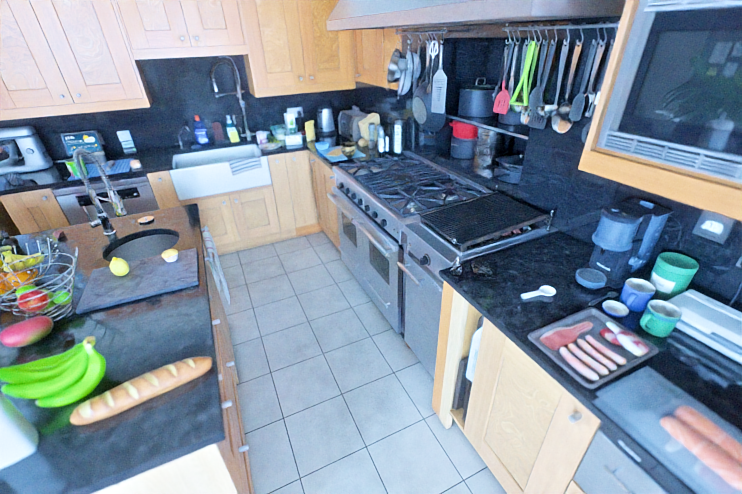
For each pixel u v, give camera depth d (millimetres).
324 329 2449
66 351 1113
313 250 3359
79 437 868
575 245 1563
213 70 2920
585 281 1280
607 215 1185
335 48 3151
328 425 1845
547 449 1137
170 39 2638
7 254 1401
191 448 852
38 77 2440
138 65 2753
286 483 1612
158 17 2558
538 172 1714
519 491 1341
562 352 1024
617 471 885
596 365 975
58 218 2604
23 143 2626
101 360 984
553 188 1659
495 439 1419
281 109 3489
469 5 1140
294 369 2163
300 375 2123
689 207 1194
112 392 917
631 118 977
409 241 1810
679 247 1249
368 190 2209
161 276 1423
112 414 913
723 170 828
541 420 1140
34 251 1660
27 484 779
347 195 2551
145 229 1822
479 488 1570
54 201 2546
